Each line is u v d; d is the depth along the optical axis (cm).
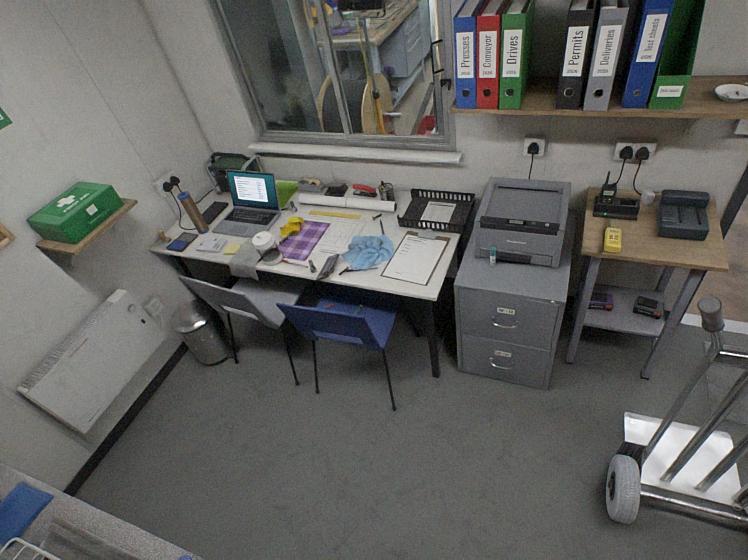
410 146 224.5
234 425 241.6
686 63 145.0
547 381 221.5
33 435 204.0
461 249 250.6
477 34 149.4
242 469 223.2
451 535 188.6
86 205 188.7
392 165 237.4
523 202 197.8
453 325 267.1
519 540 183.5
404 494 203.1
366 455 218.7
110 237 224.4
